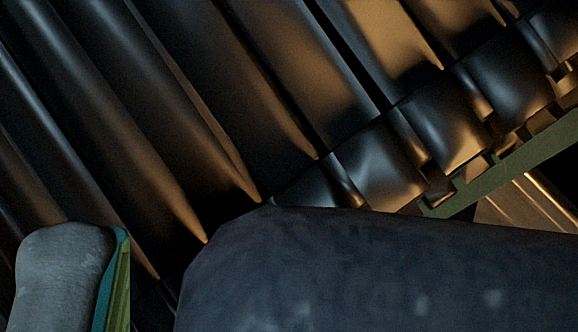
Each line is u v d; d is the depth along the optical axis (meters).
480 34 0.229
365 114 0.229
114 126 0.241
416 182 0.227
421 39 0.229
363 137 0.227
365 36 0.229
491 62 0.226
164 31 0.235
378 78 0.229
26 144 0.251
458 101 0.226
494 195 0.724
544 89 0.226
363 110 0.229
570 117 0.500
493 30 0.229
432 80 0.227
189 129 0.236
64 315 0.188
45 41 0.243
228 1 0.232
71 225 0.203
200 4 0.233
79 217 0.249
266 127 0.232
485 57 0.226
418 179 0.226
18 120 0.250
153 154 0.240
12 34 0.246
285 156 0.232
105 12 0.238
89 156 0.244
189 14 0.234
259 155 0.233
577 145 1.415
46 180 0.251
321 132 0.230
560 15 0.228
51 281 0.194
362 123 0.229
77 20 0.240
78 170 0.246
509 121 0.226
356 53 0.229
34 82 0.246
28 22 0.244
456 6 0.229
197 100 0.236
